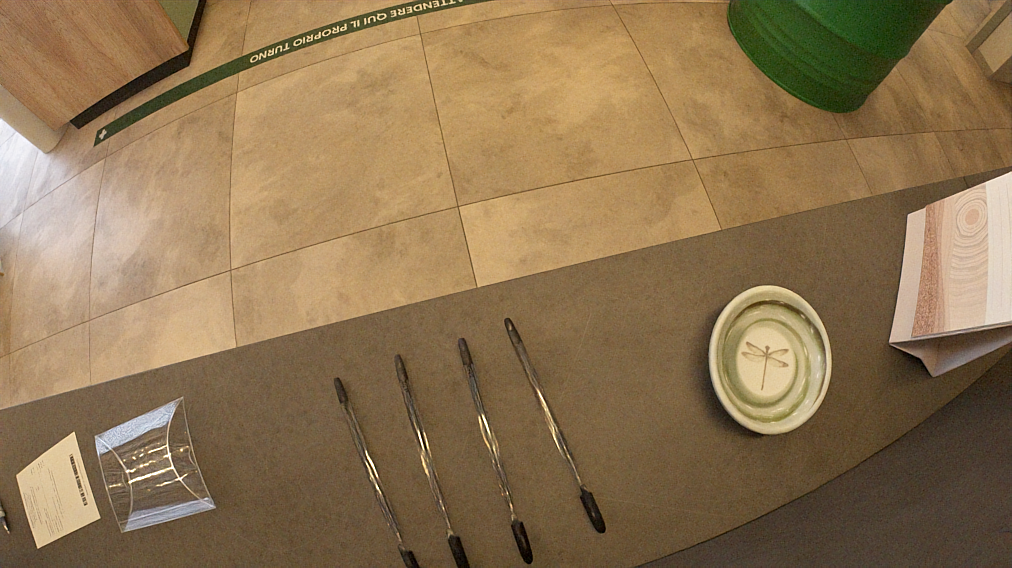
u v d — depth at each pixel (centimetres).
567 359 29.7
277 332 102.4
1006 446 14.8
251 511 26.6
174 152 116.3
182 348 100.8
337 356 29.5
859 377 29.2
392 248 107.9
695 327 30.2
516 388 29.2
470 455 28.1
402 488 27.4
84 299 103.7
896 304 30.5
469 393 29.1
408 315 30.3
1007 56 117.9
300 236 108.6
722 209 111.4
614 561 26.3
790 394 28.0
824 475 27.4
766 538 22.9
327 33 126.9
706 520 26.9
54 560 23.3
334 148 115.1
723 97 121.0
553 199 111.3
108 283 105.1
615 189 112.2
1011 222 19.7
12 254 107.9
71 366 98.1
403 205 110.7
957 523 12.3
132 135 119.1
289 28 128.5
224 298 104.4
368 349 29.7
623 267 31.2
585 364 29.6
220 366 29.2
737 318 29.1
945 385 28.8
